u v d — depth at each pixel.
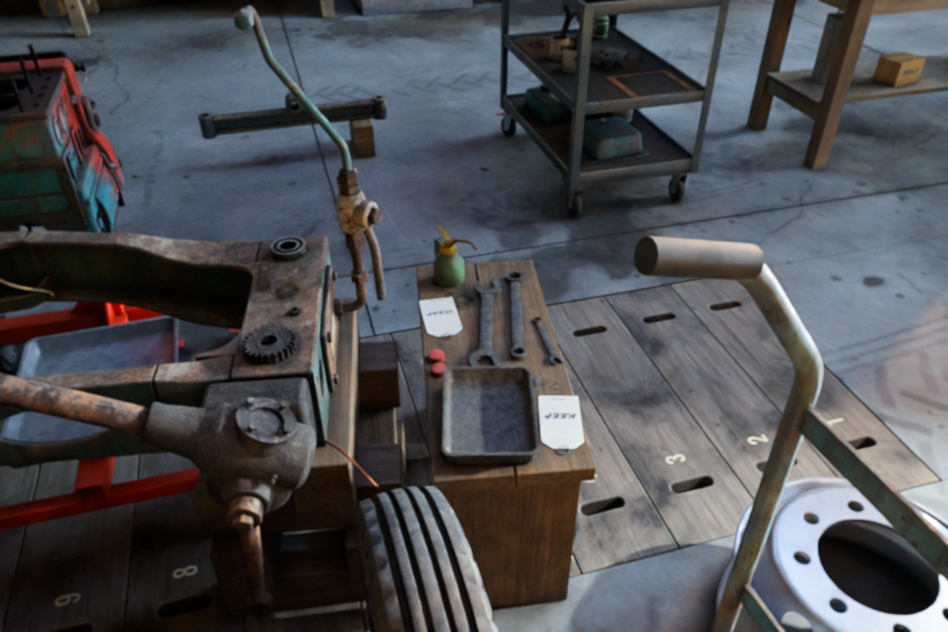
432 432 1.464
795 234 2.973
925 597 1.697
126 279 1.666
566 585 1.658
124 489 1.794
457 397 1.538
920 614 1.393
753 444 2.073
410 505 1.100
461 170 3.430
